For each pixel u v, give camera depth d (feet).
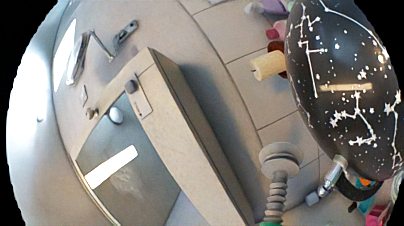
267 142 1.140
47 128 1.355
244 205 1.082
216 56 1.000
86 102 1.349
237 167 1.292
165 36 0.980
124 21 0.920
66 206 1.325
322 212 0.909
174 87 0.693
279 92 0.986
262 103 1.044
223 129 1.195
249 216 1.090
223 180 0.811
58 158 1.606
